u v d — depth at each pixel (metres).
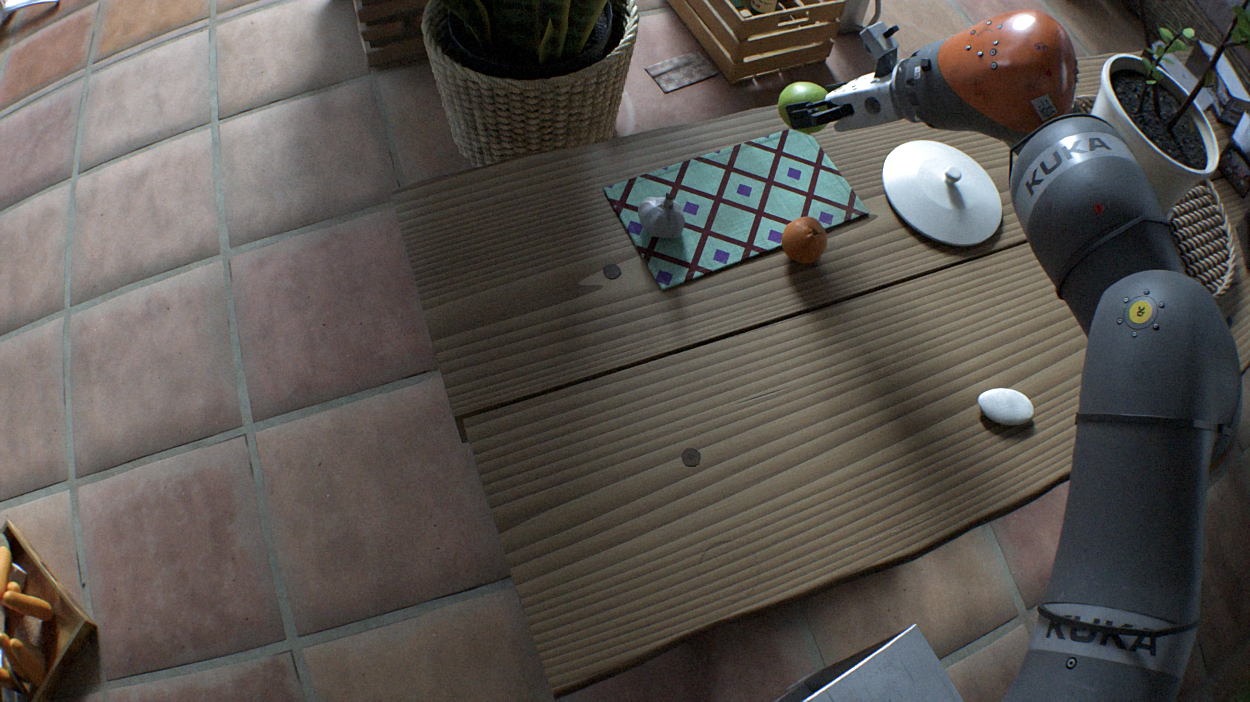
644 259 1.044
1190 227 1.121
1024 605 1.376
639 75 1.957
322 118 1.863
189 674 1.258
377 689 1.278
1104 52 2.191
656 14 2.076
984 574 1.405
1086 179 0.583
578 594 0.846
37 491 1.389
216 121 1.859
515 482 0.902
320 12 2.055
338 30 2.017
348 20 2.037
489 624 1.343
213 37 2.014
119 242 1.680
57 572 1.314
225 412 1.500
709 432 0.939
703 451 0.928
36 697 1.140
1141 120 0.981
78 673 1.224
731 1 2.052
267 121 1.857
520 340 0.984
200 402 1.507
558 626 0.829
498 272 1.028
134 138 1.832
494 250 1.043
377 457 1.474
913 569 1.409
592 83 1.542
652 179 1.103
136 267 1.650
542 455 0.918
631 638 0.826
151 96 1.904
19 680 1.139
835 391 0.970
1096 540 0.454
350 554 1.386
